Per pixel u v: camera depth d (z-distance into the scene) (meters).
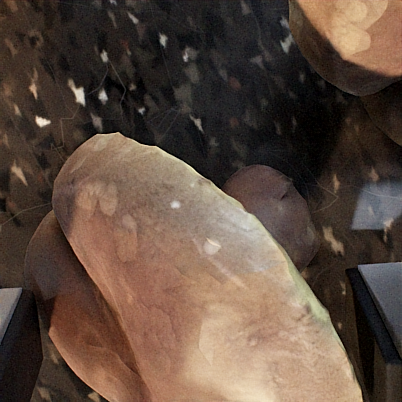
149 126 0.159
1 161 0.162
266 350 0.117
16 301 0.142
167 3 0.155
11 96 0.160
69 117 0.160
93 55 0.158
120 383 0.140
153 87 0.158
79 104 0.159
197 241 0.115
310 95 0.156
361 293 0.137
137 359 0.128
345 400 0.121
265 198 0.143
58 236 0.143
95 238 0.125
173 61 0.157
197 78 0.157
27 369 0.136
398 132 0.138
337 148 0.157
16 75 0.159
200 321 0.118
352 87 0.126
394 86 0.135
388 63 0.121
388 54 0.120
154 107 0.158
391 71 0.123
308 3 0.118
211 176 0.159
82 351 0.141
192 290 0.116
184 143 0.159
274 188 0.144
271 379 0.119
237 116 0.157
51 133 0.161
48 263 0.143
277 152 0.158
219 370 0.120
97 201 0.123
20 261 0.165
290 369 0.118
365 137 0.156
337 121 0.156
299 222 0.143
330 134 0.156
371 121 0.156
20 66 0.159
